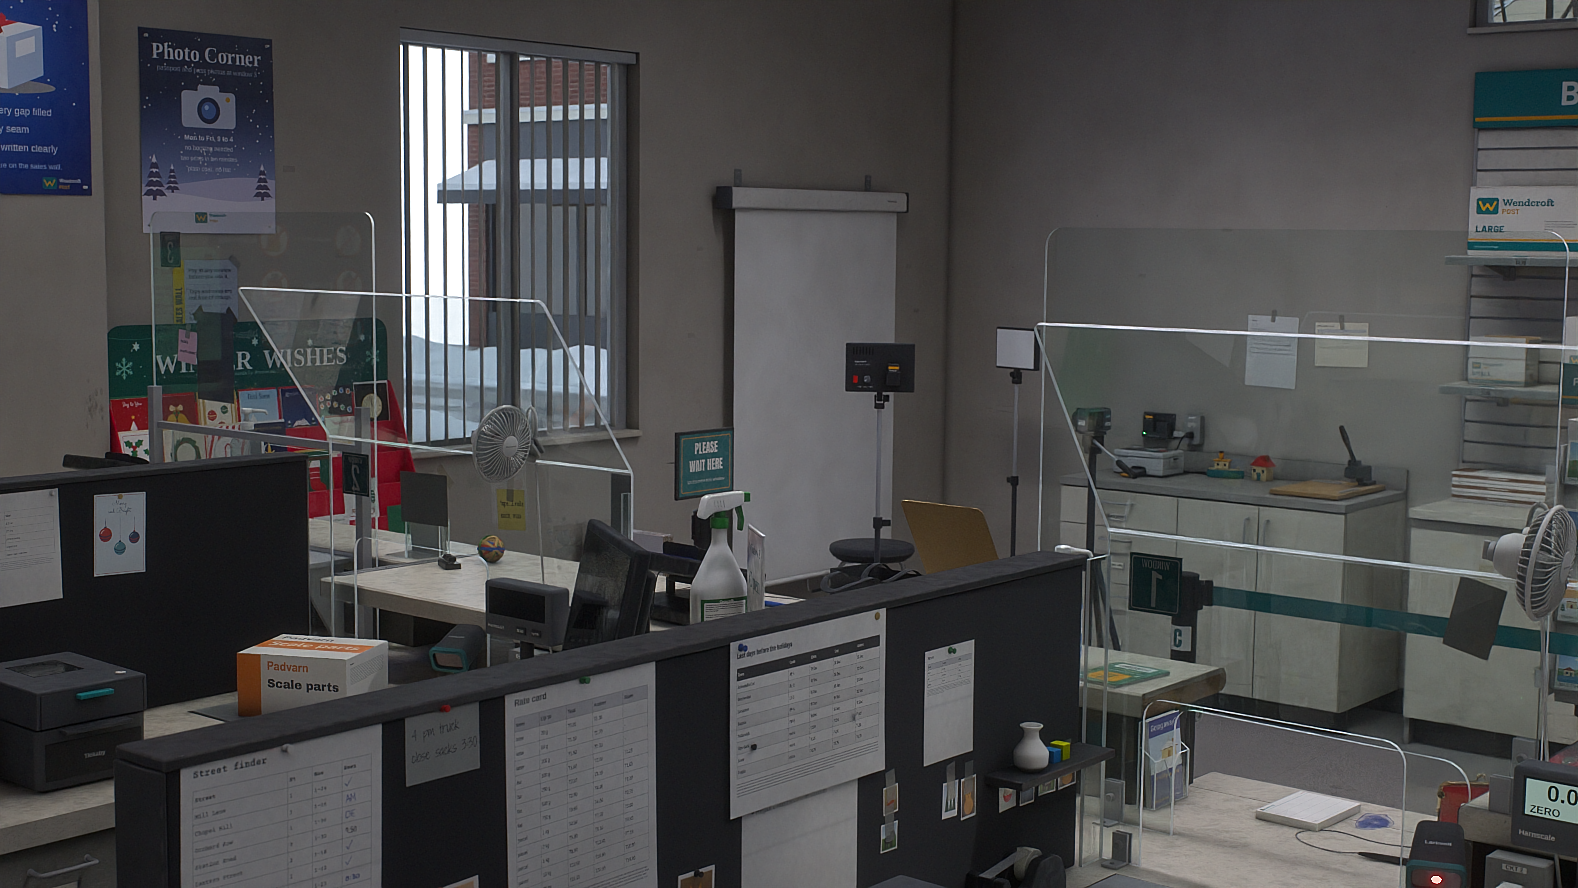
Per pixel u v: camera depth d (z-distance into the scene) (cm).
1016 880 272.3
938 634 256.6
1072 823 286.0
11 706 320.1
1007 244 858.6
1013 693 271.3
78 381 546.1
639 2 720.0
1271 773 673.7
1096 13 821.9
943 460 888.2
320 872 183.2
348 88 624.7
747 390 770.4
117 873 174.8
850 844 245.4
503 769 199.9
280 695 366.6
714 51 752.5
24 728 318.1
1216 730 731.5
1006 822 272.5
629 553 304.6
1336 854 294.4
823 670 238.1
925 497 879.8
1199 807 317.8
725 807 226.8
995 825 270.4
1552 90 700.8
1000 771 269.0
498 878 200.5
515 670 205.1
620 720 212.2
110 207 564.8
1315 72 762.3
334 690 364.0
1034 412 856.2
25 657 354.6
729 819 227.5
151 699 375.0
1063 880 273.3
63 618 359.7
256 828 177.4
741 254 761.5
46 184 534.1
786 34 783.6
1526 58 710.7
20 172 528.1
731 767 226.4
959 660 260.6
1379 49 745.4
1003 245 860.0
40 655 356.8
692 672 220.6
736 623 231.0
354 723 184.6
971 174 867.9
